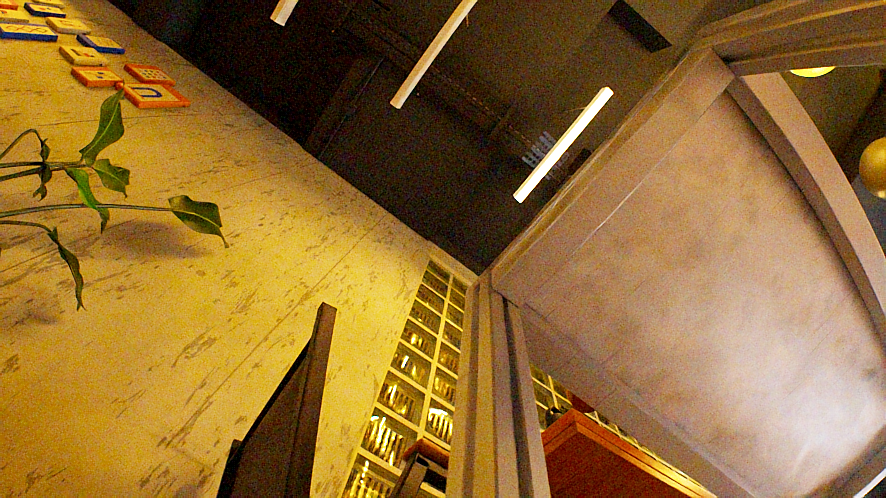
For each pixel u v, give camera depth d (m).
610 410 0.390
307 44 2.669
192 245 1.193
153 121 1.585
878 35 0.125
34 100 1.070
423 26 2.278
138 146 1.370
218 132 1.952
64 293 0.735
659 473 0.486
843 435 0.430
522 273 0.347
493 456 0.170
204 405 0.809
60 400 0.568
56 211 0.867
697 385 0.415
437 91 2.330
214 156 1.732
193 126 1.814
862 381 0.396
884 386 0.396
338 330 1.367
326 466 0.897
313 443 0.375
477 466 0.174
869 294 0.331
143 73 1.798
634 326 0.396
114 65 1.703
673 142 0.297
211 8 2.613
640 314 0.391
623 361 0.412
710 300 0.379
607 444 0.465
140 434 0.648
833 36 0.156
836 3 0.138
